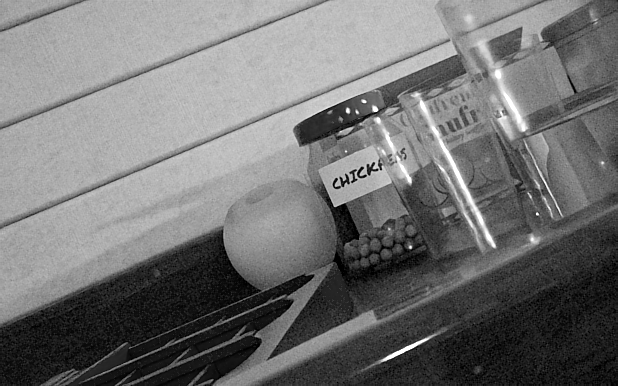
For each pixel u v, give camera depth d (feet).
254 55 2.533
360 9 2.608
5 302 2.342
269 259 2.087
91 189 2.422
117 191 2.424
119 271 2.408
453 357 0.593
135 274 2.368
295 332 1.110
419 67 2.630
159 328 2.369
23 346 2.296
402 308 0.622
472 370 0.595
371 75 2.604
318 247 2.113
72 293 2.380
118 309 2.351
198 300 2.395
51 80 2.413
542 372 0.605
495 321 0.602
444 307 0.605
